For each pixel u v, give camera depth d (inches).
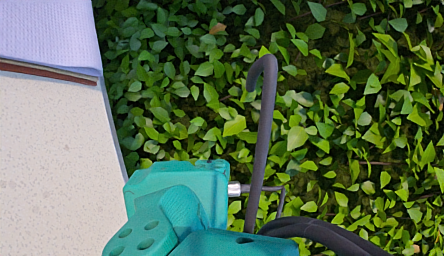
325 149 15.19
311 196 21.56
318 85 21.00
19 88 6.17
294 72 16.96
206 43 20.88
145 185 5.18
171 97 27.23
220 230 2.56
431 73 12.86
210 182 5.22
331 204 21.02
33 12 5.94
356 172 17.30
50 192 6.93
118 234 2.85
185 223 3.67
